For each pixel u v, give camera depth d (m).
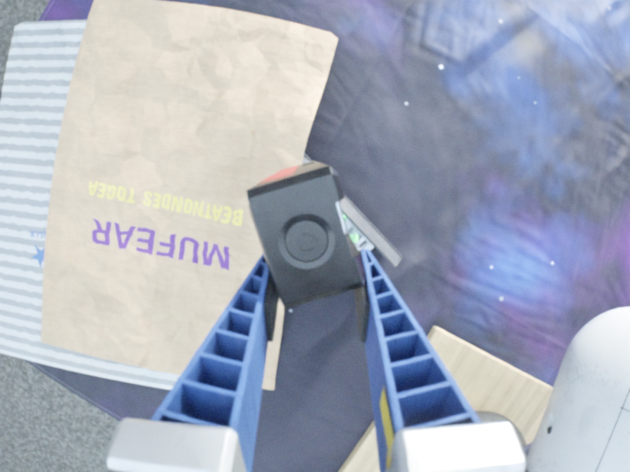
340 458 0.410
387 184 0.388
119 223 0.379
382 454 0.087
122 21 0.362
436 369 0.092
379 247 0.352
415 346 0.104
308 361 0.399
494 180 0.392
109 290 0.384
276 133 0.337
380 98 0.381
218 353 0.105
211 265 0.377
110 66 0.365
